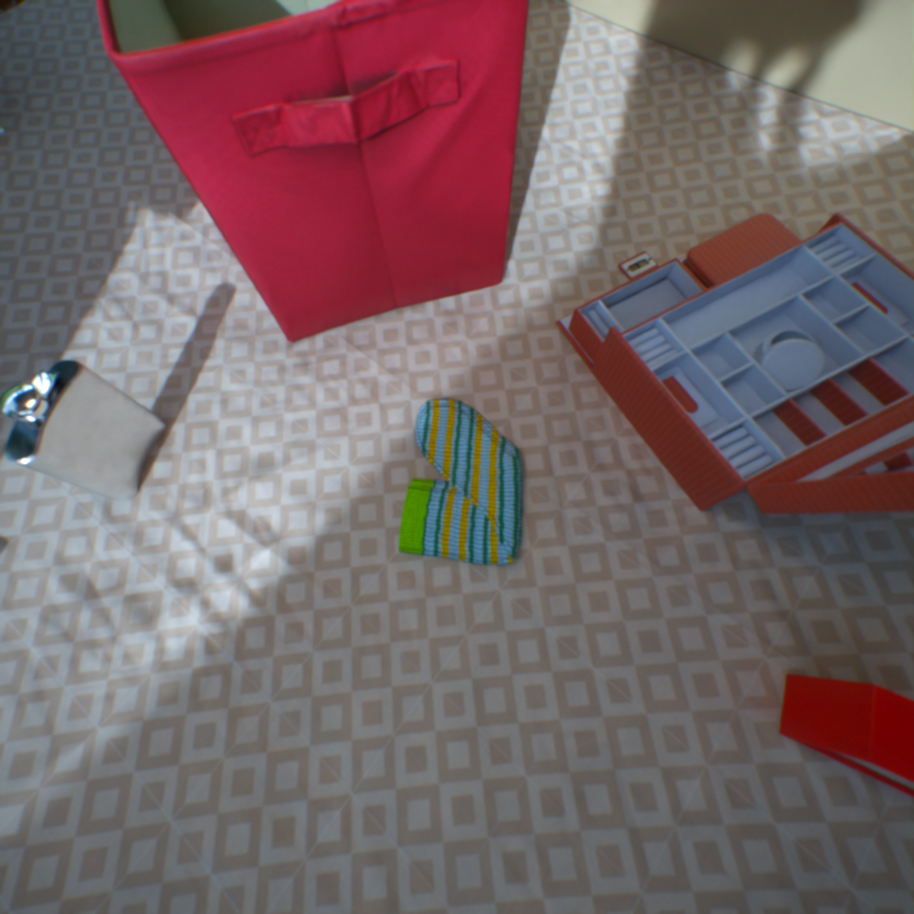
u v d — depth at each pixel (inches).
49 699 17.53
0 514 20.08
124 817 16.17
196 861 15.65
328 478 19.89
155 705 17.23
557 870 15.05
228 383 21.80
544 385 20.94
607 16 28.78
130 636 18.10
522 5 13.38
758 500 15.46
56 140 27.66
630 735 16.13
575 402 20.56
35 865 15.93
